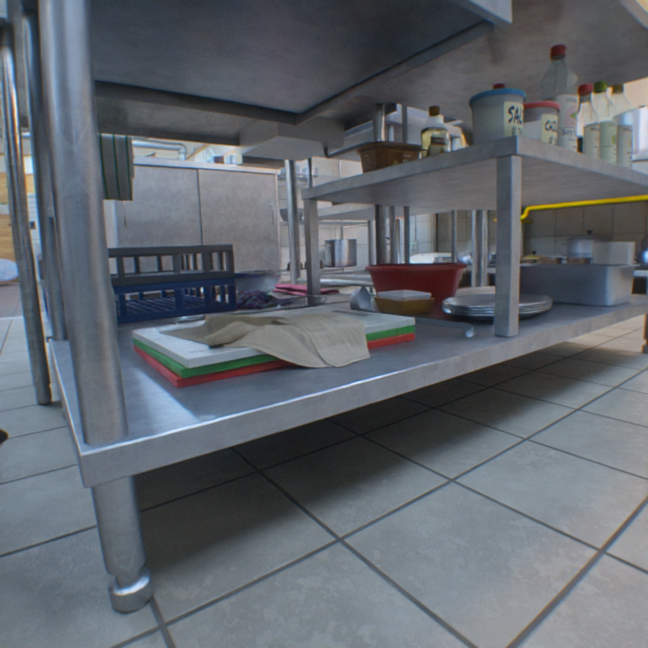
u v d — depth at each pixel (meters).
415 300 0.977
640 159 2.095
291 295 1.694
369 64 0.740
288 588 0.400
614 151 1.039
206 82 0.788
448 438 0.717
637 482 0.545
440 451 0.671
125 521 0.360
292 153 1.731
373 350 0.652
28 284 0.907
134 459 0.354
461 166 0.752
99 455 0.337
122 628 0.353
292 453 0.686
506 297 0.699
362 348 0.624
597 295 1.023
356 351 0.616
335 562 0.433
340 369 0.552
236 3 0.535
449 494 0.549
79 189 0.314
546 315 0.917
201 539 0.476
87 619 0.362
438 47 0.669
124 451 0.348
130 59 0.672
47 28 0.293
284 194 3.613
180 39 0.620
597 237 2.606
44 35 0.295
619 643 0.314
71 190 0.312
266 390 0.477
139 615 0.368
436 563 0.425
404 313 0.982
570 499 0.520
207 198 2.800
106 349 0.340
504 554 0.431
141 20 0.559
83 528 0.497
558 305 1.066
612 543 0.433
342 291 3.569
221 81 0.787
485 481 0.576
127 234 2.550
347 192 1.042
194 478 0.614
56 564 0.433
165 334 0.647
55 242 0.807
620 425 0.727
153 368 0.590
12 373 1.243
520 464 0.616
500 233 0.693
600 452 0.635
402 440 0.718
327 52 0.688
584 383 0.965
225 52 0.672
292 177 1.940
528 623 0.344
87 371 0.333
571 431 0.716
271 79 0.790
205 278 1.221
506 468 0.607
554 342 0.774
